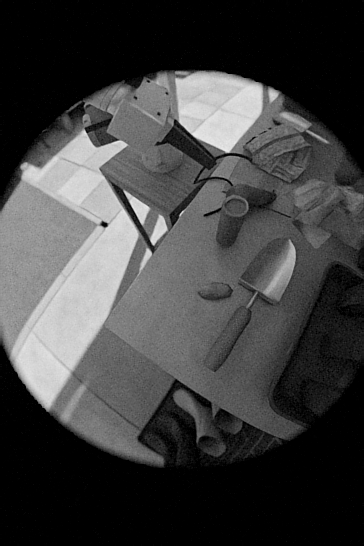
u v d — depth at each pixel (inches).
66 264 52.49
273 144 15.80
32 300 49.36
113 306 47.64
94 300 48.44
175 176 20.26
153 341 12.98
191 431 35.99
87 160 67.55
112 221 56.42
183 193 19.38
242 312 12.11
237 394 11.52
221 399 11.48
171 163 19.72
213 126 69.54
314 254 14.43
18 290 50.68
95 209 58.49
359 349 8.04
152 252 46.84
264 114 21.10
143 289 14.27
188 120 71.86
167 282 14.35
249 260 14.57
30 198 63.21
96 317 46.91
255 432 25.07
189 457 26.29
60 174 66.02
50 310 48.12
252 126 20.16
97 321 46.55
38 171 68.46
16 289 50.83
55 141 75.39
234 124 69.56
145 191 19.78
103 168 21.53
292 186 16.60
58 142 74.59
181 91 82.30
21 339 45.63
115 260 51.96
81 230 56.10
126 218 56.46
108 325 13.50
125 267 51.07
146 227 54.95
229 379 11.88
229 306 13.49
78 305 48.21
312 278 13.79
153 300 13.95
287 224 15.46
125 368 42.48
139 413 38.93
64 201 60.84
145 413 38.90
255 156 16.75
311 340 12.21
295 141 15.51
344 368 11.29
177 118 49.42
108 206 58.51
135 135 8.63
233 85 83.81
